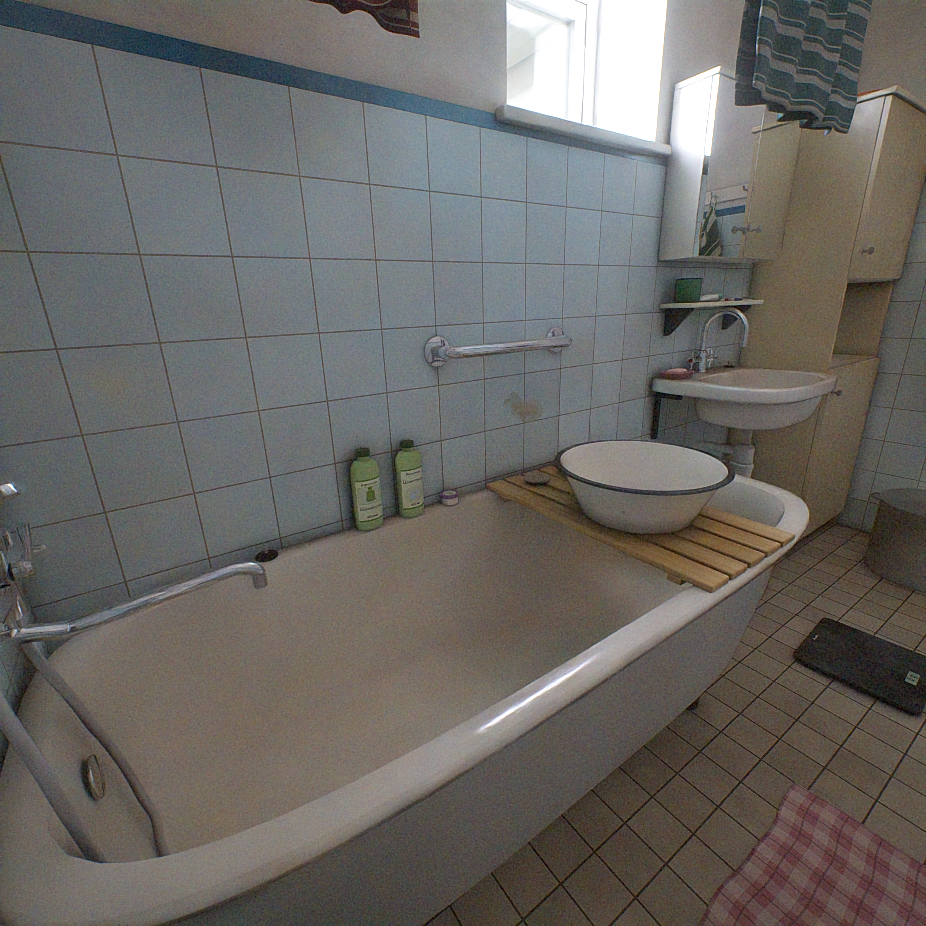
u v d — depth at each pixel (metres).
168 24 0.781
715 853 0.984
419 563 1.268
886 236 1.787
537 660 1.301
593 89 1.602
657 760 1.187
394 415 1.186
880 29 1.895
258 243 0.925
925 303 1.945
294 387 1.031
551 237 1.330
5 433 0.784
